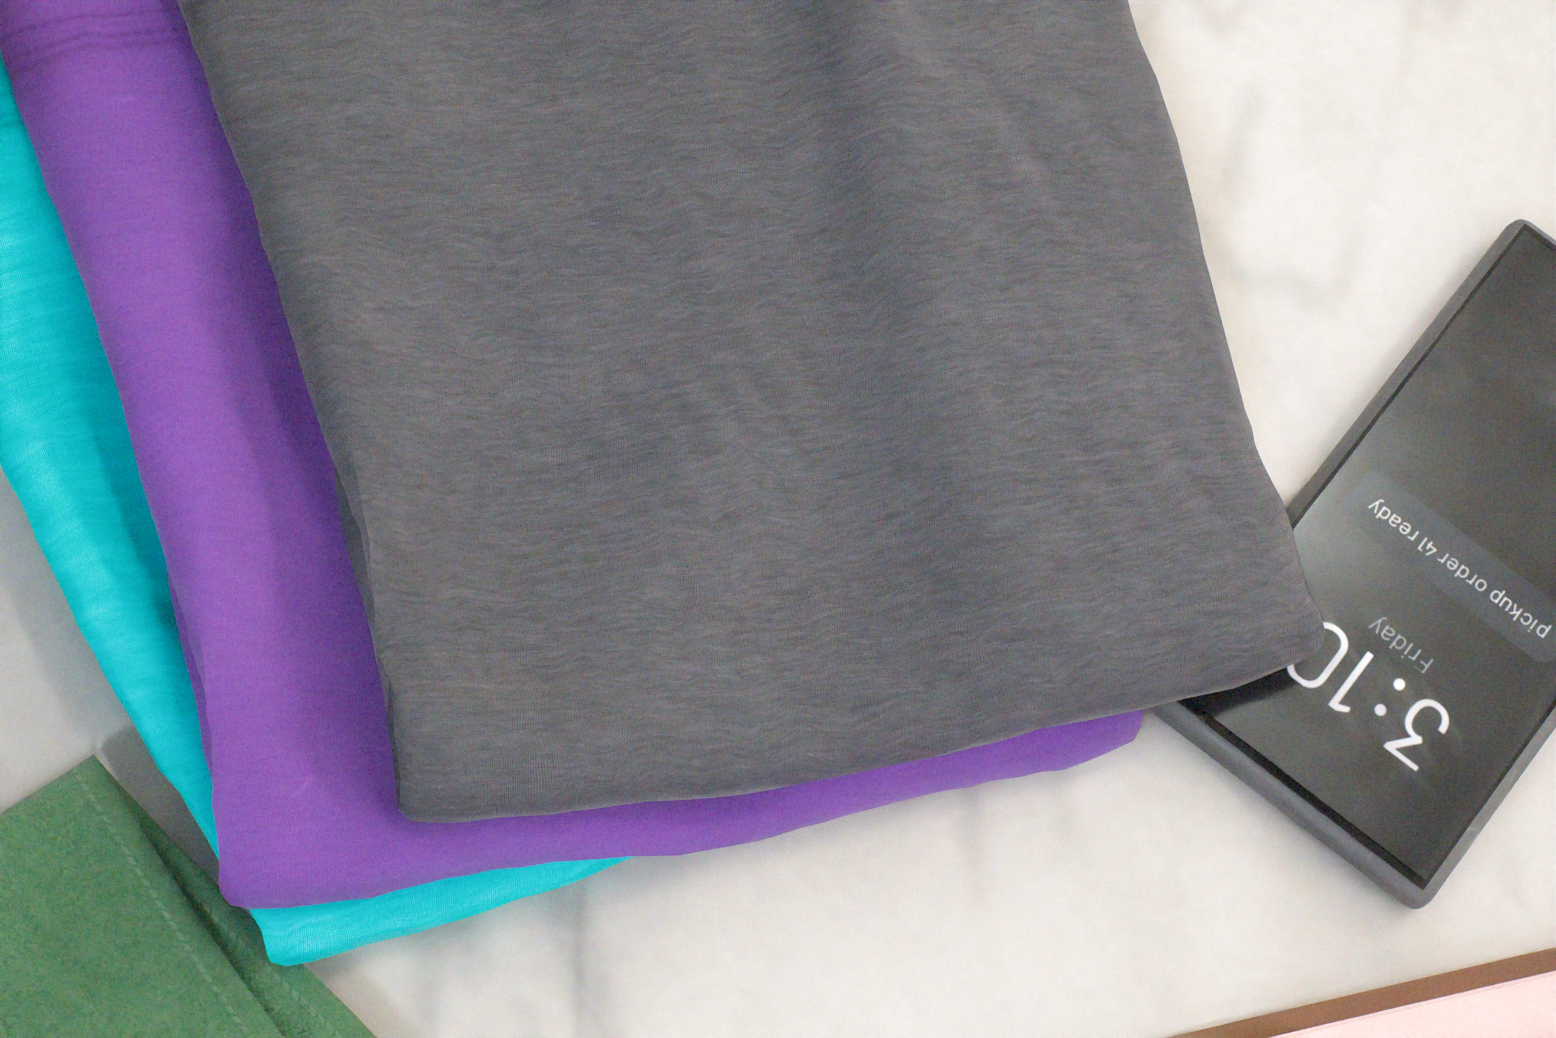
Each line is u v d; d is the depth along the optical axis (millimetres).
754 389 804
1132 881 804
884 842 800
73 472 785
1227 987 798
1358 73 883
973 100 835
